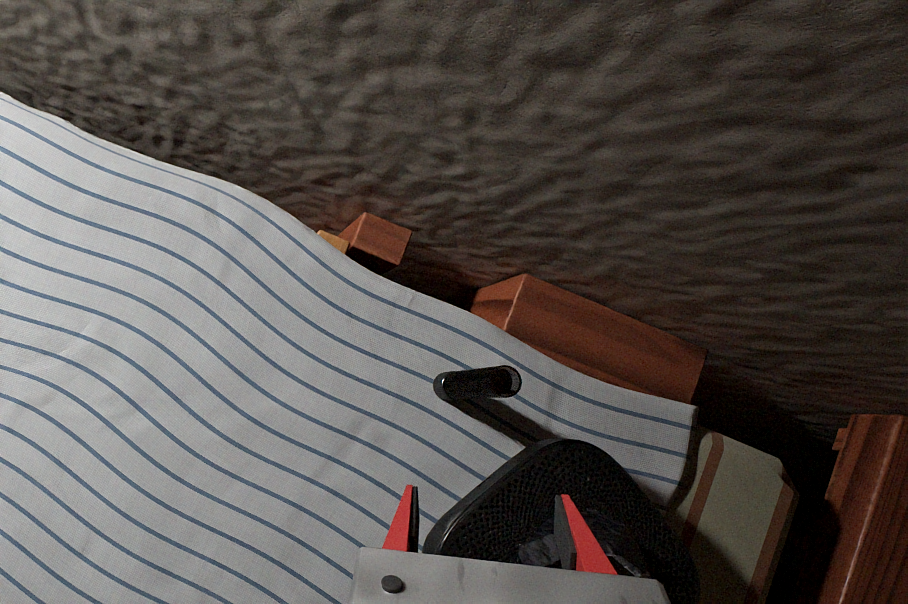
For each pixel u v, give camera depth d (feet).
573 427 1.170
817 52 0.607
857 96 0.634
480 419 1.168
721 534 1.166
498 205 1.114
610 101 0.774
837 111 0.659
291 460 1.154
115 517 1.137
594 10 0.662
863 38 0.576
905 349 1.028
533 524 1.010
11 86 1.496
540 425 1.170
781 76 0.647
